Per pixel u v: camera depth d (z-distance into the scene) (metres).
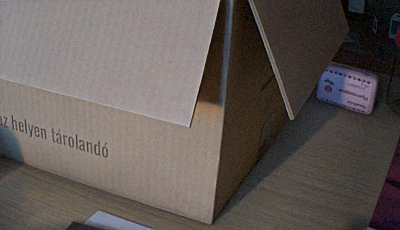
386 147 0.686
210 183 0.543
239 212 0.579
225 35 0.482
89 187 0.624
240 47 0.508
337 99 0.782
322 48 0.587
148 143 0.562
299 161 0.663
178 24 0.470
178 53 0.468
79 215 0.580
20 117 0.636
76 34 0.512
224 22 0.478
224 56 0.490
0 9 0.553
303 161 0.663
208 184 0.545
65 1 0.520
